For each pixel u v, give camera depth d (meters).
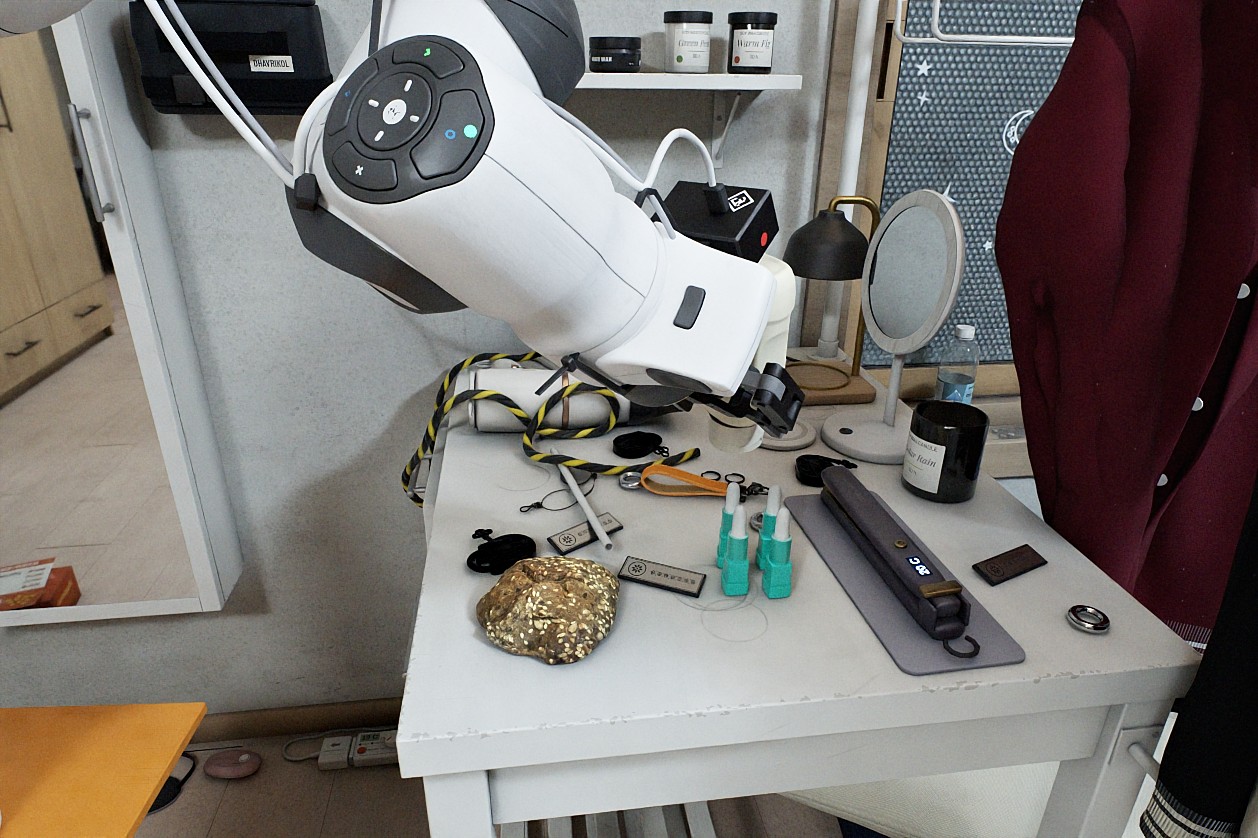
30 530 1.138
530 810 0.607
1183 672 0.609
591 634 0.602
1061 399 0.710
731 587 0.673
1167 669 0.605
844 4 1.103
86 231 0.988
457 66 0.280
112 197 0.975
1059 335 0.688
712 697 0.568
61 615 1.198
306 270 1.163
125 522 1.154
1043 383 0.725
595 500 0.825
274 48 0.965
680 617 0.651
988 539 0.764
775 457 0.922
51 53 0.907
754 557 0.732
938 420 0.864
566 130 0.314
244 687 1.448
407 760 0.537
